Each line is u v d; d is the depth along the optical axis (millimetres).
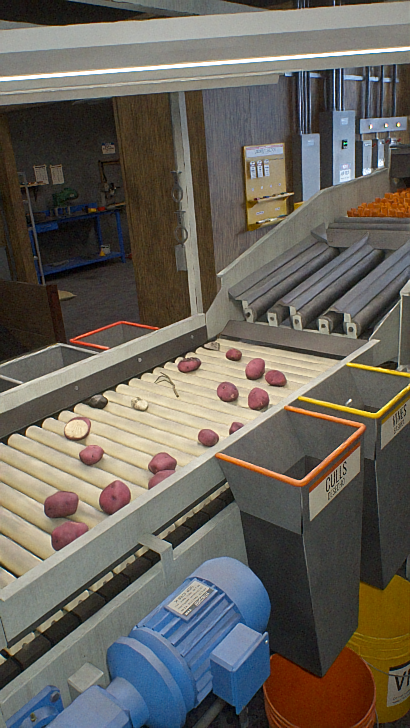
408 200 3343
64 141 9183
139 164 5248
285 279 2716
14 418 1784
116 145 9992
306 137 5646
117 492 1329
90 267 9615
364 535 1612
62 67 1138
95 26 1190
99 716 858
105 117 9716
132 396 2025
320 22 1227
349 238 2997
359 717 1687
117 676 936
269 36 1215
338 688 1732
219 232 5031
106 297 7521
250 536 1341
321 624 1357
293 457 1495
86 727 843
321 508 1268
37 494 1469
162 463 1454
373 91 6783
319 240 3015
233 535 1353
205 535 1264
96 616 1063
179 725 908
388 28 1229
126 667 925
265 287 2625
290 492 1203
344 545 1398
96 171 9758
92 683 997
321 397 1640
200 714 1904
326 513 1296
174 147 2373
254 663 957
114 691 906
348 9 1224
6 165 6547
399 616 1951
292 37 1209
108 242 10214
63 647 1002
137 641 937
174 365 2234
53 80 1370
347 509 1382
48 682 977
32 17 8439
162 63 1140
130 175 5365
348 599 1463
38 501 1475
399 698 1795
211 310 2447
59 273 9334
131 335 2392
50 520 1345
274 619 1427
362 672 1630
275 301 2616
